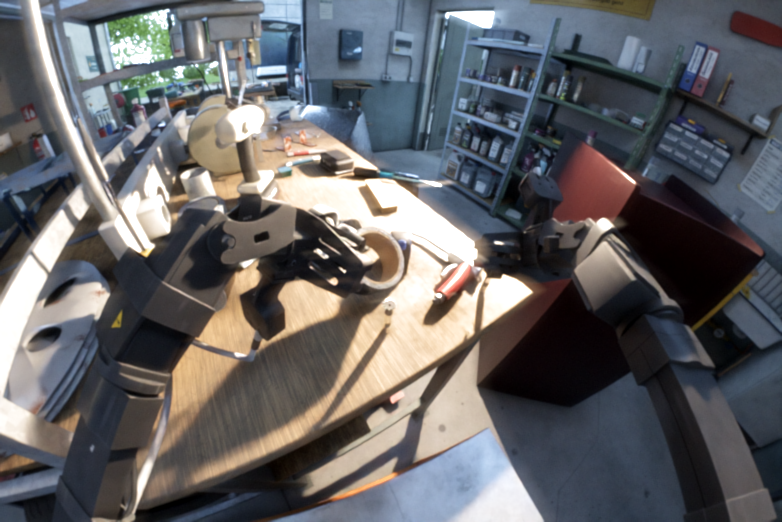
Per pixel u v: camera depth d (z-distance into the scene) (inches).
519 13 68.32
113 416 3.35
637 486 29.21
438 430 39.45
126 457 3.44
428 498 12.63
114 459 3.13
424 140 146.93
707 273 17.53
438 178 116.31
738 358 39.27
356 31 89.50
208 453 8.35
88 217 19.57
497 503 12.34
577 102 64.32
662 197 24.38
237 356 9.85
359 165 32.57
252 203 7.10
